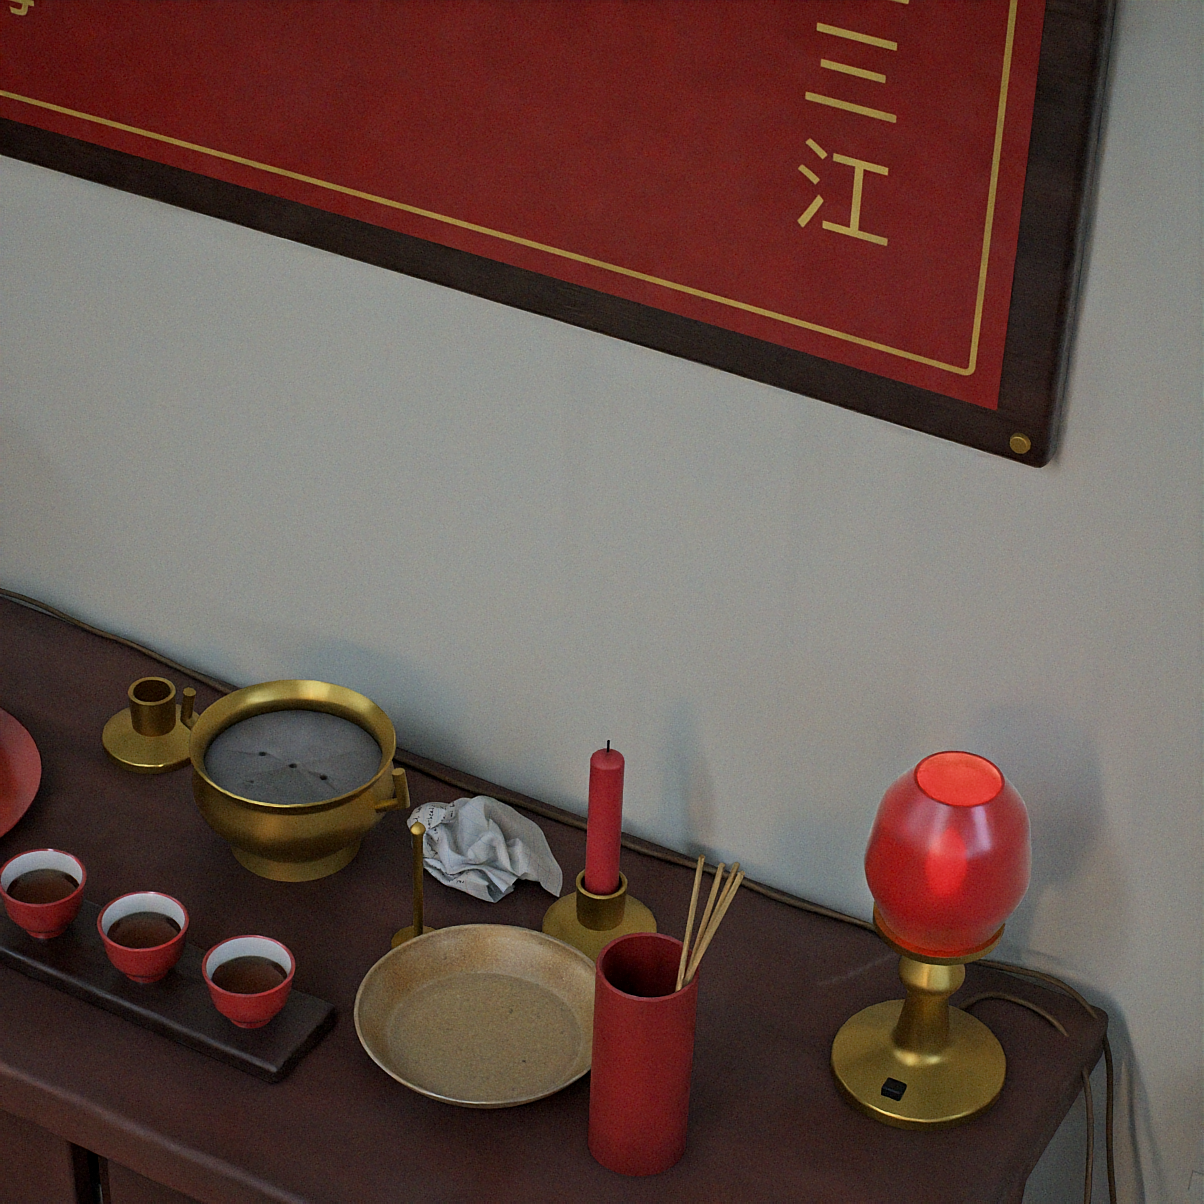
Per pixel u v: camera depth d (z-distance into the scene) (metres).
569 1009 1.700
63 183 1.831
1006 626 1.646
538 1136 1.622
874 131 1.501
